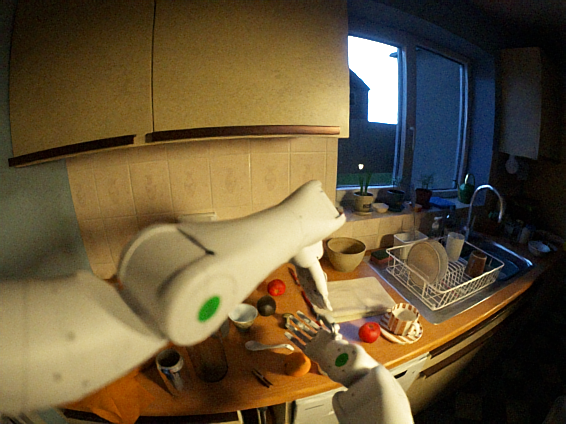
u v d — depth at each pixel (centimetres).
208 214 90.2
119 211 83.8
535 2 56.9
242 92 54.8
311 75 57.1
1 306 7.8
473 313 67.4
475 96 126.7
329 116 61.7
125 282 19.9
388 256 104.7
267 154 91.3
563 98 92.8
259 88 55.4
